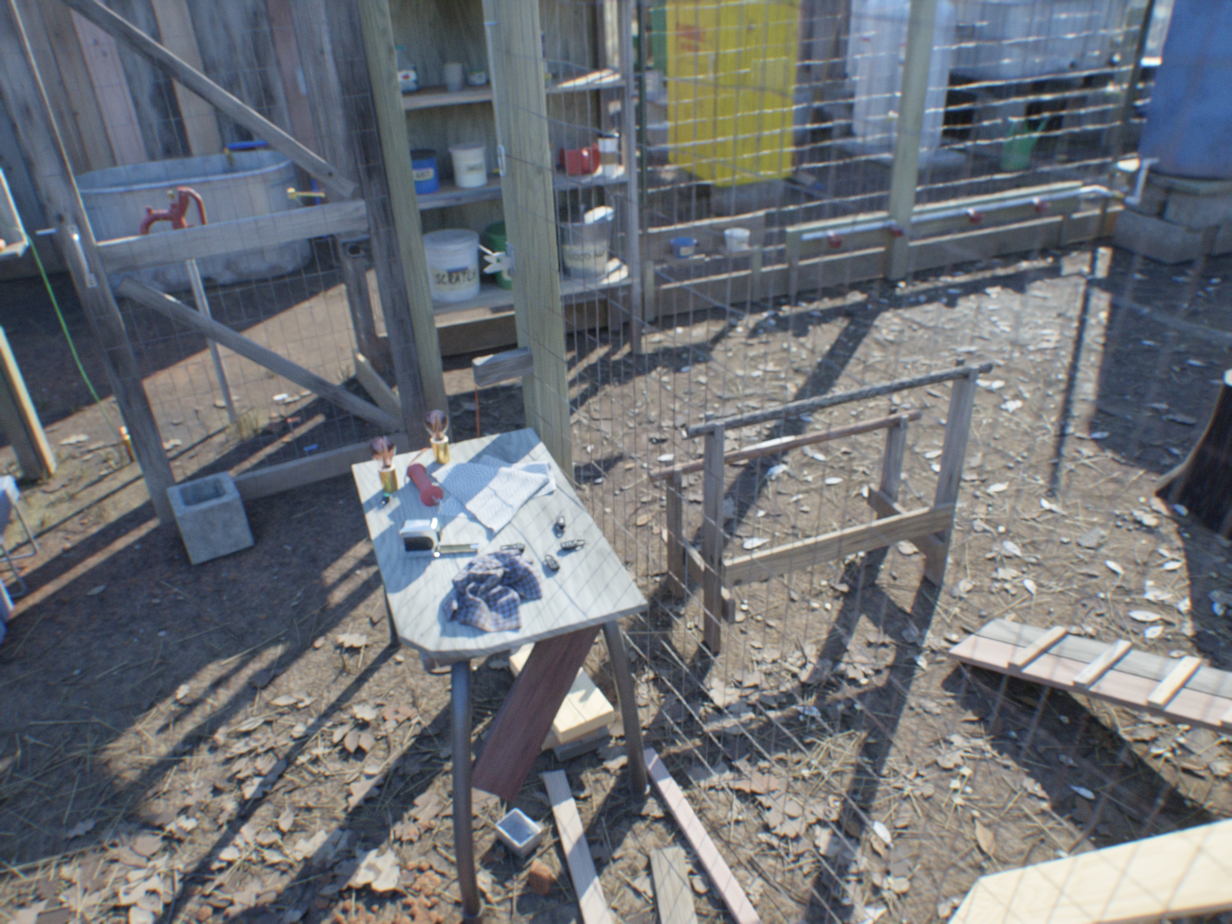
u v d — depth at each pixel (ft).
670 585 9.110
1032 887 5.691
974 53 23.675
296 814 7.045
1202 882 4.581
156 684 8.328
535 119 6.816
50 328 16.070
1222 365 12.891
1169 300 14.976
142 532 10.457
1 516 9.246
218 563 9.881
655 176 23.367
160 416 12.954
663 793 6.980
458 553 6.443
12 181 17.665
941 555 8.728
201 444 12.202
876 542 8.337
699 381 13.172
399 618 5.869
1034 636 8.062
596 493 10.753
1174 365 12.956
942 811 6.818
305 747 7.592
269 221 9.379
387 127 9.682
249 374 14.036
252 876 6.603
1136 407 11.959
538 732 6.166
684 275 16.977
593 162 12.824
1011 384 12.674
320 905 6.360
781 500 10.458
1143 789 6.910
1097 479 10.512
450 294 12.885
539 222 7.180
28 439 11.315
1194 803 6.784
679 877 6.384
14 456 12.134
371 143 9.508
